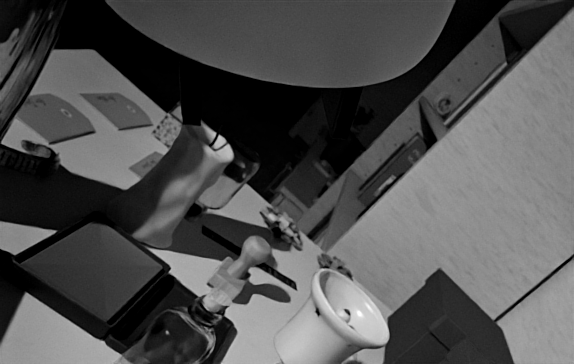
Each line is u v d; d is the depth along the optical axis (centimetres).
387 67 11.2
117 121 58.1
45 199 41.5
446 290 72.4
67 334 34.6
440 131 89.8
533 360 81.3
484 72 148.7
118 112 59.6
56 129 48.4
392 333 74.8
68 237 38.6
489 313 94.8
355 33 9.9
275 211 70.8
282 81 10.6
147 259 43.9
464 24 380.1
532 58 76.3
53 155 41.9
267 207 72.3
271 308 56.8
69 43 229.3
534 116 79.9
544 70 77.1
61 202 42.7
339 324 36.3
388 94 398.3
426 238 87.7
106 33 268.8
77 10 260.6
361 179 160.3
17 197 39.4
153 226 46.1
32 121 46.5
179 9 9.1
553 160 83.1
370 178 147.4
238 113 346.2
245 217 67.1
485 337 71.3
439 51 387.1
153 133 62.6
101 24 271.7
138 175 54.0
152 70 282.6
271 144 355.6
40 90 51.2
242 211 67.7
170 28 9.5
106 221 43.2
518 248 89.4
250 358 48.0
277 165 335.4
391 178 138.2
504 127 80.4
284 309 58.8
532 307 91.9
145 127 62.8
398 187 83.6
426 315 69.6
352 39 10.0
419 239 87.7
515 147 81.8
